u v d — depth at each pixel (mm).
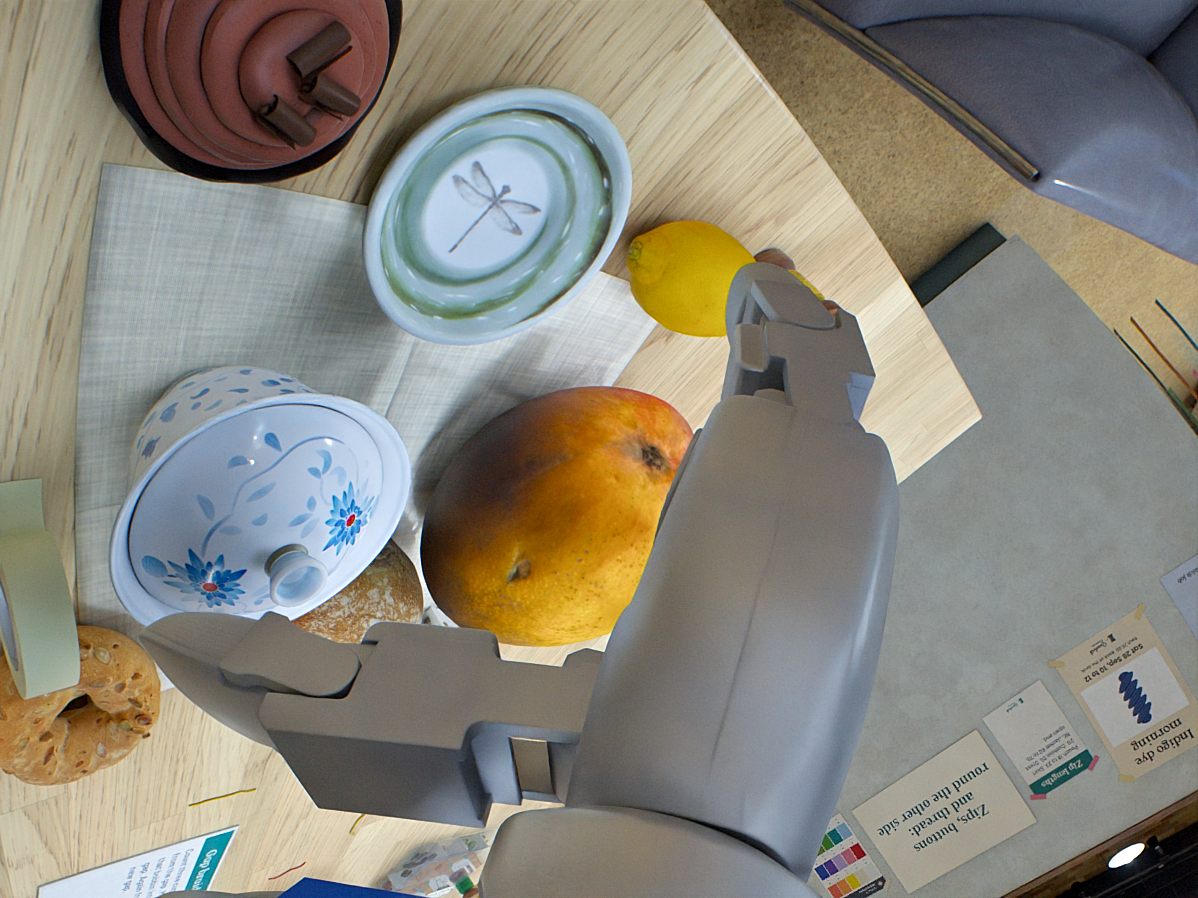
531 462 231
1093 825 1933
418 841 770
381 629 103
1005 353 1504
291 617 208
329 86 68
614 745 86
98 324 109
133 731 234
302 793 464
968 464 1681
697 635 85
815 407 101
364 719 93
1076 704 1824
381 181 116
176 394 128
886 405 477
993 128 413
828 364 110
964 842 2131
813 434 94
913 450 600
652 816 80
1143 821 1854
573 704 101
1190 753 1727
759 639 85
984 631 1858
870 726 2123
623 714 86
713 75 144
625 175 156
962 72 391
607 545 252
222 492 135
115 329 114
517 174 146
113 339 116
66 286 93
